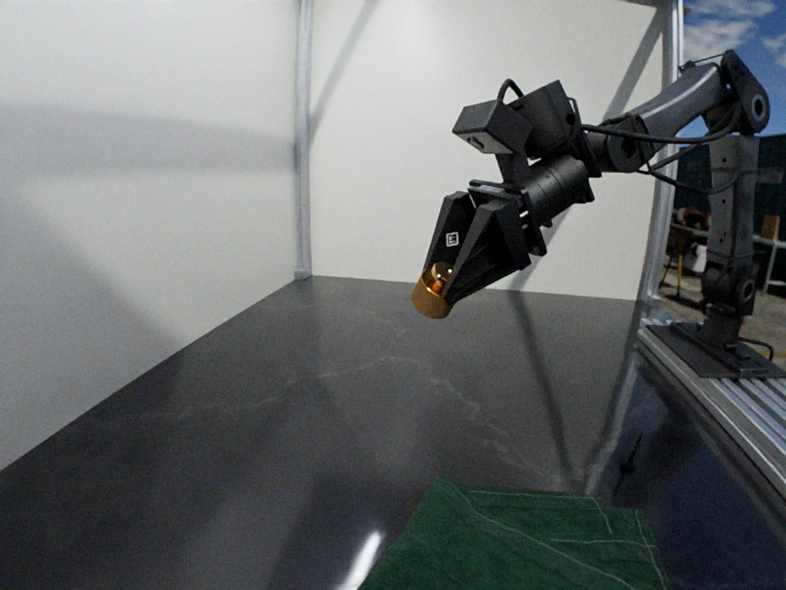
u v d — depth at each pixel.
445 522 0.210
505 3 0.707
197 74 0.485
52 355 0.300
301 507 0.270
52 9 0.229
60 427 0.303
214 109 0.546
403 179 0.881
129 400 0.380
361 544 0.240
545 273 0.886
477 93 0.788
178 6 0.404
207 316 0.597
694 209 3.277
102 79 0.320
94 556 0.182
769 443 0.262
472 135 0.311
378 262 0.956
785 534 0.188
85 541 0.191
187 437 0.336
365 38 0.789
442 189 0.872
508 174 0.335
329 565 0.219
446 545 0.192
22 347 0.262
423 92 0.809
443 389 0.465
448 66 0.780
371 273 0.969
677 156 0.324
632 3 0.643
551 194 0.326
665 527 0.231
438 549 0.187
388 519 0.265
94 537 0.197
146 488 0.259
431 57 0.780
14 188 0.242
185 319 0.538
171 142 0.462
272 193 0.791
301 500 0.278
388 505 0.280
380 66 0.806
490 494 0.261
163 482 0.271
